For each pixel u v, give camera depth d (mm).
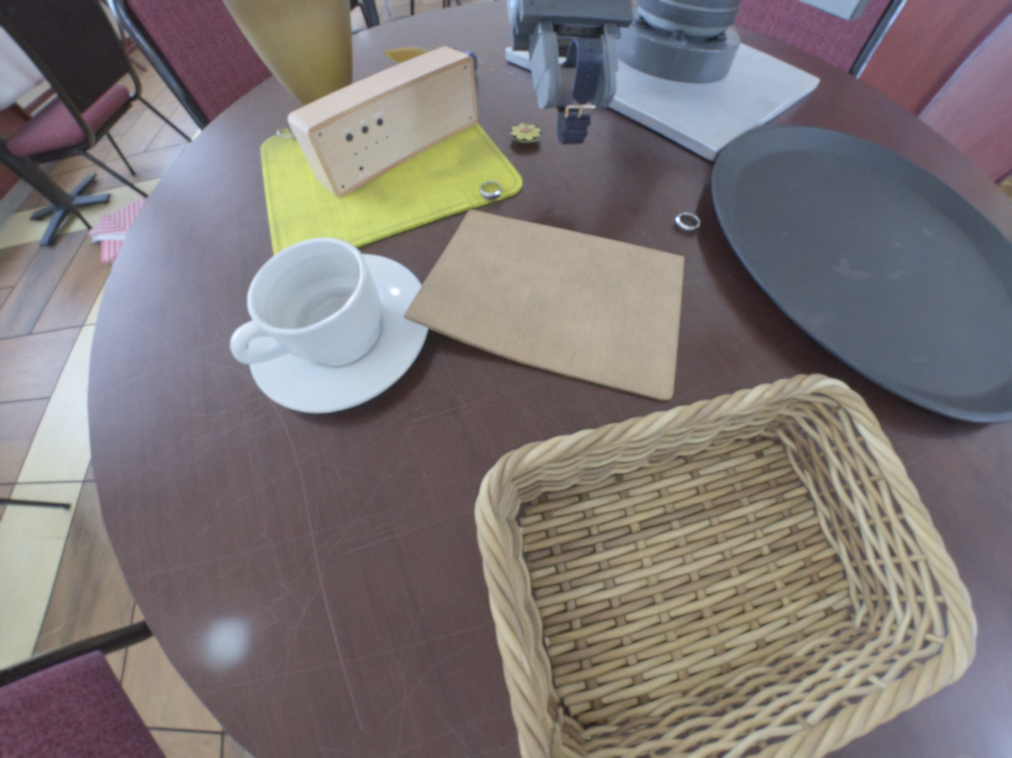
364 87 331
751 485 236
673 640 194
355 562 220
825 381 200
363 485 242
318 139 312
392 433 259
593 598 206
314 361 251
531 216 359
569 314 300
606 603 206
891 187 395
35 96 1975
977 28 755
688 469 239
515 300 303
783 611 198
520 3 255
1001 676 178
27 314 1244
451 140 415
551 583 209
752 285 320
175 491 237
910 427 257
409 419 263
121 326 304
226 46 696
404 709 185
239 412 265
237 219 365
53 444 993
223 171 407
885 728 171
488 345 278
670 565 214
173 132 1832
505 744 177
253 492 239
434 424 262
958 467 241
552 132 429
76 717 292
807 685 158
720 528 221
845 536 207
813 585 204
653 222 356
